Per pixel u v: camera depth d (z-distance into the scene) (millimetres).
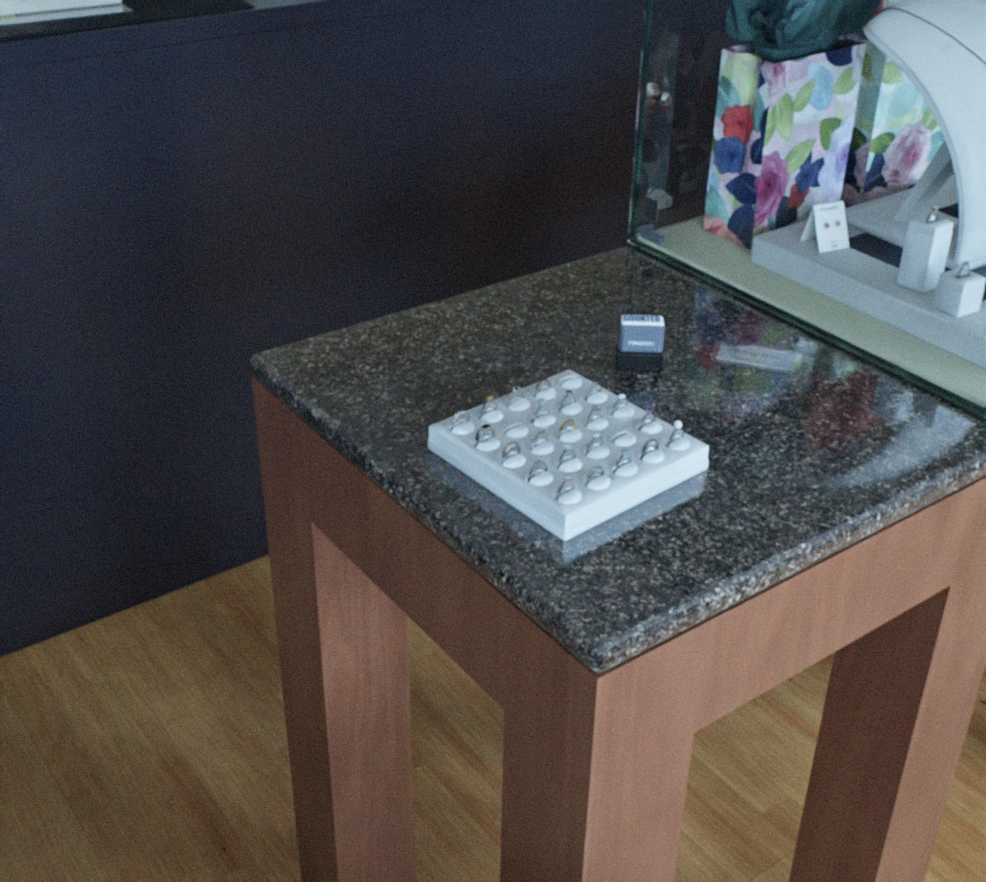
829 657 2343
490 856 1936
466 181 2468
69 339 2108
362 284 2424
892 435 1245
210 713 2189
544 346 1396
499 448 1160
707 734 2167
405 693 1589
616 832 1100
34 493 2193
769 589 1080
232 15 2035
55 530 2250
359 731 1568
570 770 1059
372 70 2234
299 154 2219
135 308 2156
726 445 1223
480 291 1516
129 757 2097
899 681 1396
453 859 1929
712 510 1127
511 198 2555
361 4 2165
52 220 2003
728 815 2014
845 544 1120
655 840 1150
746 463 1196
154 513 2363
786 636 1132
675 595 1022
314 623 1456
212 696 2225
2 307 2015
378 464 1188
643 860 1152
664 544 1082
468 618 1130
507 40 2381
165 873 1897
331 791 1587
